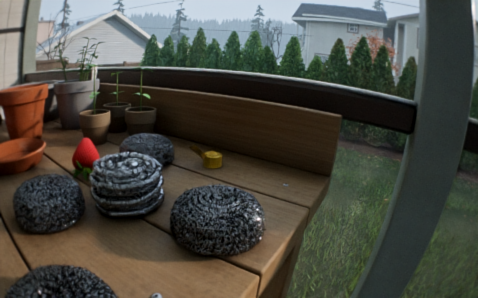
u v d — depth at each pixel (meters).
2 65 0.979
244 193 0.243
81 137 0.468
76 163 0.295
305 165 0.394
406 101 0.344
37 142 0.356
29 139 0.357
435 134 0.315
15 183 0.259
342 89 0.394
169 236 0.222
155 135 0.386
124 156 0.273
